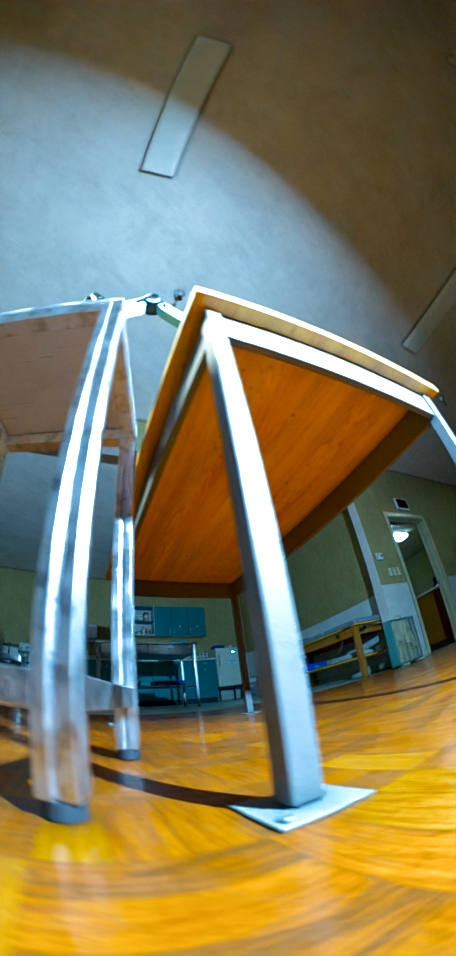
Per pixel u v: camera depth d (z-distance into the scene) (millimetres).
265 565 304
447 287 2586
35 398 778
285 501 1200
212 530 1316
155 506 1139
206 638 6866
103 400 443
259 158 1776
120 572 662
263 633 269
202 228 2244
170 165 1745
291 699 230
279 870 88
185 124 1485
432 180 1745
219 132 1592
